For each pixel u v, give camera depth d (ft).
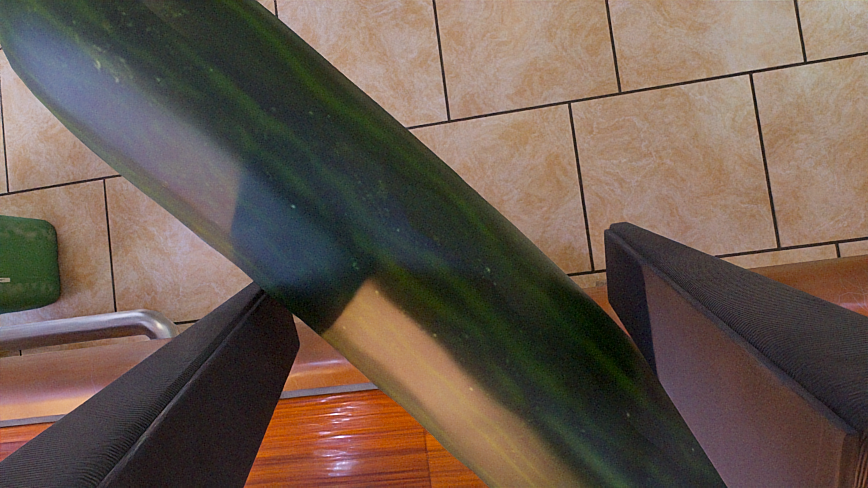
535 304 0.273
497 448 0.288
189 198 0.263
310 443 0.613
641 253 0.289
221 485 0.235
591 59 3.505
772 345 0.179
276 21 0.280
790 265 0.587
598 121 3.482
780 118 3.335
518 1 3.586
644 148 3.436
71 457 0.178
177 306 3.815
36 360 0.692
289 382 0.619
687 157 3.399
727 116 3.378
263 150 0.242
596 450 0.273
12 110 4.064
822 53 3.320
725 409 0.205
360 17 3.728
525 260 0.285
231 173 0.246
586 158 3.481
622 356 0.293
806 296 0.205
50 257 3.866
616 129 3.464
